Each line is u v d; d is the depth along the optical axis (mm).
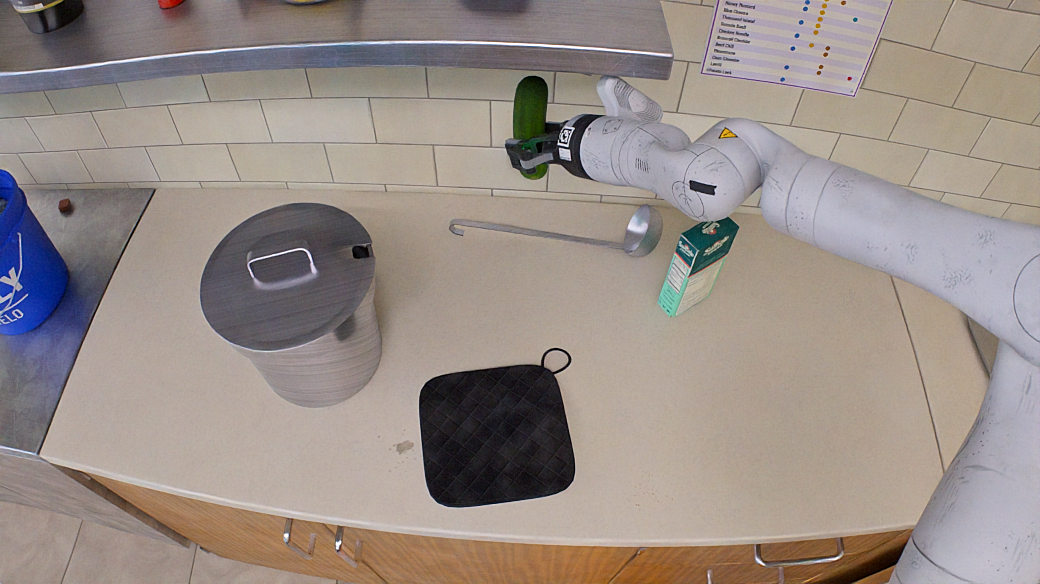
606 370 933
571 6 630
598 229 1104
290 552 1169
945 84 848
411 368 927
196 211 1117
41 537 1487
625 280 1036
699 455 849
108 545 1501
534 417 873
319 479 814
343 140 1057
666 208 1140
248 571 1514
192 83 949
